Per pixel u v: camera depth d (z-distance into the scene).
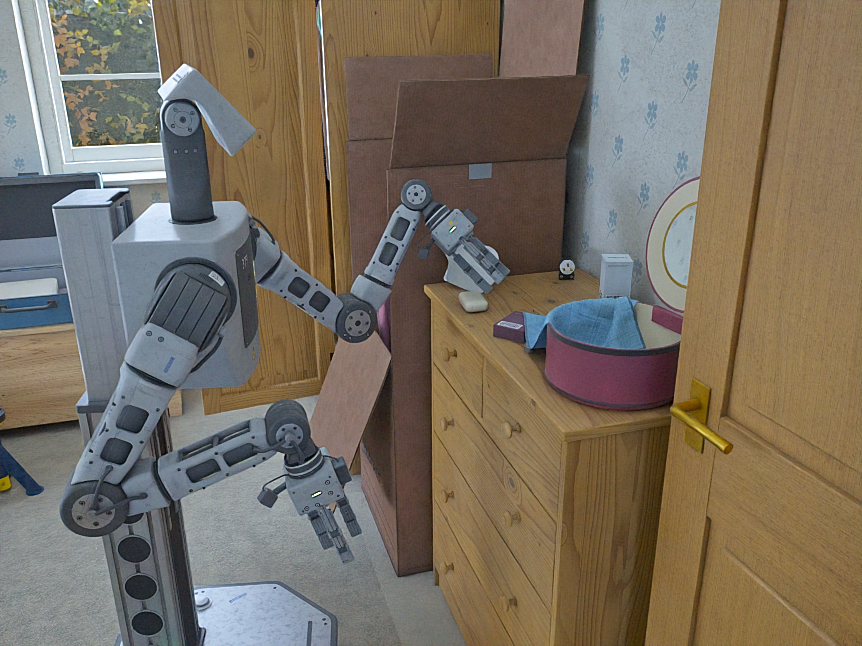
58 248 3.372
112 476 1.177
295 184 2.443
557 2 2.004
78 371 3.092
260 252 1.570
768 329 1.026
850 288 0.898
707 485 1.183
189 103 1.257
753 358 1.060
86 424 1.371
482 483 1.744
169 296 1.111
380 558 2.405
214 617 1.800
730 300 1.080
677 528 1.270
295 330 2.606
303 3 2.272
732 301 1.077
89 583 2.307
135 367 1.129
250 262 1.374
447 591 2.152
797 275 0.968
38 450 3.030
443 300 1.858
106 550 1.468
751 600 1.131
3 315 2.943
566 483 1.318
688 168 1.623
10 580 2.322
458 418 1.864
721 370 1.118
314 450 1.267
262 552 2.437
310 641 1.727
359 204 2.406
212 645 1.719
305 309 1.663
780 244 0.987
